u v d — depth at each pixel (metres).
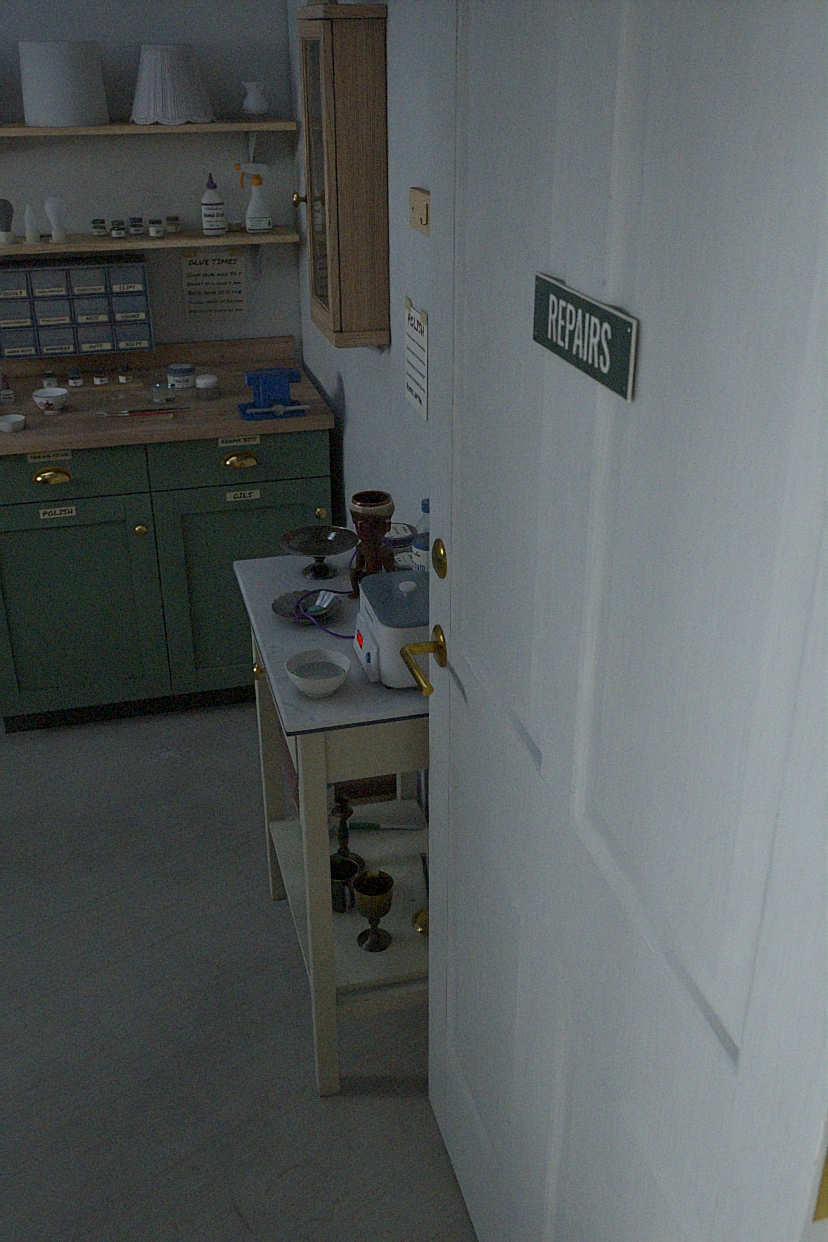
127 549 3.229
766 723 0.870
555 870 1.358
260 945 2.630
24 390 3.406
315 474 3.267
